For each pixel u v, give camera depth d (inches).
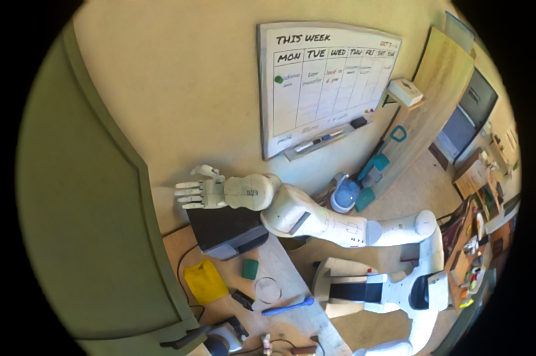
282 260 32.53
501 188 33.45
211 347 14.96
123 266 7.22
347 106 31.49
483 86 32.41
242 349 22.69
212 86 16.96
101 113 9.60
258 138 27.56
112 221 8.27
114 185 10.16
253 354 22.09
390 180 64.03
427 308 10.51
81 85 6.15
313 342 23.23
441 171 84.13
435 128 35.90
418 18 15.95
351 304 42.55
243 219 23.12
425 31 19.88
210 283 29.52
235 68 16.53
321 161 46.89
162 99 14.86
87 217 5.80
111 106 11.58
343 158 54.31
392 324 44.69
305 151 32.84
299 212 14.64
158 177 22.50
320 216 16.08
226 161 27.95
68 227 3.92
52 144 3.57
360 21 16.14
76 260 3.59
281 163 37.10
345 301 37.43
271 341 23.68
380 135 57.74
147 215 13.69
